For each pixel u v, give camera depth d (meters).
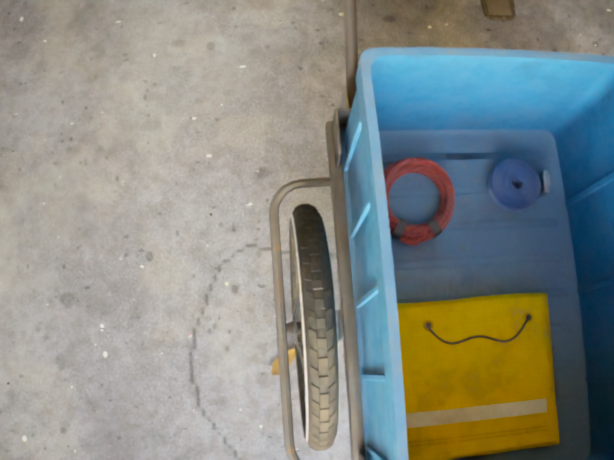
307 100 1.241
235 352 1.175
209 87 1.243
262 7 1.270
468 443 0.876
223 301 1.187
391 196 0.963
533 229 0.962
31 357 1.169
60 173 1.217
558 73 0.765
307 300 0.796
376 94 0.834
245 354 1.175
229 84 1.244
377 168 0.696
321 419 0.828
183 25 1.262
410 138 0.977
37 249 1.197
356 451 0.922
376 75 0.774
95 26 1.262
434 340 0.893
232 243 1.202
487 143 0.979
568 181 0.948
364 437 0.916
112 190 1.213
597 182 0.846
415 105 0.876
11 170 1.217
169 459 1.148
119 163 1.220
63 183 1.214
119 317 1.181
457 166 0.973
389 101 0.859
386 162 0.972
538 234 0.961
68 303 1.184
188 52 1.254
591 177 0.868
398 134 0.978
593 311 0.899
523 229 0.962
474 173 0.972
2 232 1.200
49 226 1.203
